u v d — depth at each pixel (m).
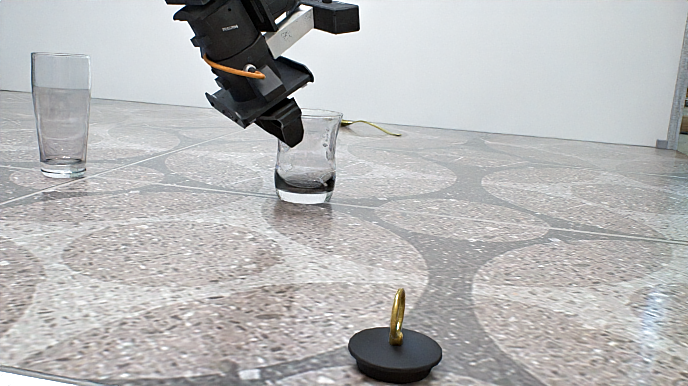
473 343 0.419
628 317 0.478
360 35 1.571
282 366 0.373
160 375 0.355
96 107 1.546
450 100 1.555
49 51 1.754
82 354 0.372
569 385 0.373
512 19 1.491
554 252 0.626
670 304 0.510
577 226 0.730
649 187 0.989
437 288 0.512
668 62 1.440
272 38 0.694
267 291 0.483
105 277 0.490
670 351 0.426
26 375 0.353
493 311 0.473
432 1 1.521
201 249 0.569
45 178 0.795
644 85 1.459
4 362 0.358
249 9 0.680
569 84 1.492
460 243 0.636
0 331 0.394
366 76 1.587
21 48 1.770
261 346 0.396
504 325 0.450
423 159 1.110
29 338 0.387
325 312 0.452
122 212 0.668
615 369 0.396
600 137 1.500
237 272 0.518
